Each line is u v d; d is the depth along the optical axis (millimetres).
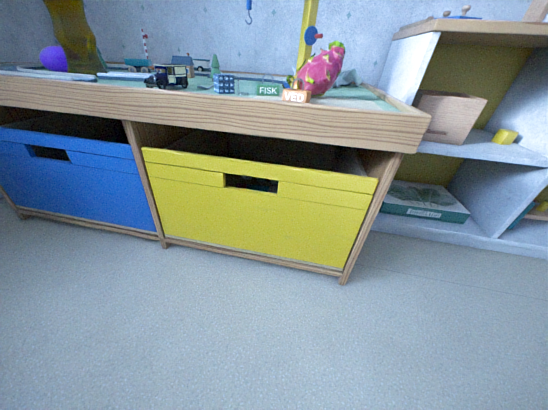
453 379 455
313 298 591
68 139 541
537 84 669
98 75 553
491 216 748
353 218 499
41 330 489
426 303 597
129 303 552
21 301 541
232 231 603
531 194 635
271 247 607
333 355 480
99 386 415
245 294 590
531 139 659
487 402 427
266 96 474
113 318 519
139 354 462
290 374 447
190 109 401
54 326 498
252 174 489
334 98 504
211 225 607
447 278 671
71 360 446
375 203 463
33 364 437
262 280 629
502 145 678
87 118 929
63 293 564
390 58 750
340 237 538
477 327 549
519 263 740
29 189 684
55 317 514
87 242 713
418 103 626
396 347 500
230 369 449
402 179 1019
